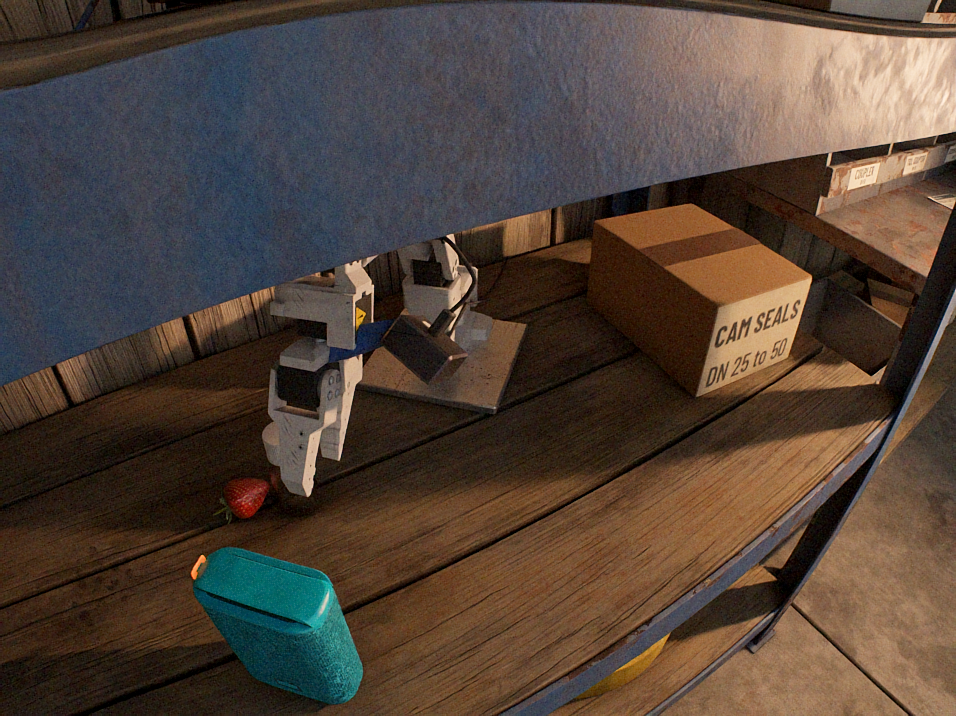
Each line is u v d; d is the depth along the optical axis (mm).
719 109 172
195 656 405
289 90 107
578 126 148
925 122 269
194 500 536
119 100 89
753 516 510
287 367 381
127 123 92
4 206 86
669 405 636
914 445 1338
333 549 497
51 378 631
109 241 102
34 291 97
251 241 120
